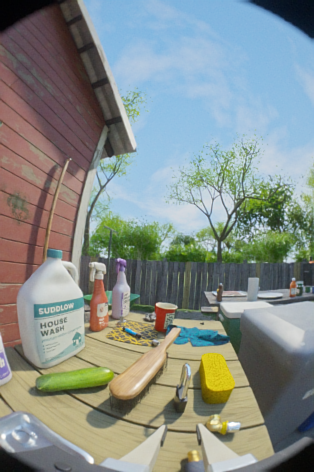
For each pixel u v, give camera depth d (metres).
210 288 3.284
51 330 0.241
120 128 1.483
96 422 0.100
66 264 0.359
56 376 0.160
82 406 0.129
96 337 0.431
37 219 0.784
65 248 1.048
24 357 0.199
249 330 0.436
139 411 0.144
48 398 0.116
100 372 0.210
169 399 0.179
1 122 0.327
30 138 0.597
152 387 0.218
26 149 0.597
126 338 0.454
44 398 0.111
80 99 0.897
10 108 0.353
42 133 0.674
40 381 0.131
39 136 0.659
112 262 4.074
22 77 0.277
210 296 1.562
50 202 0.880
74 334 0.308
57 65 0.454
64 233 1.036
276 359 0.214
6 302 0.524
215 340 0.425
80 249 1.205
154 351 0.284
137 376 0.190
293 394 0.116
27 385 0.120
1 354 0.116
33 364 0.191
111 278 3.996
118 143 1.677
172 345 0.426
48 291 0.263
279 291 1.471
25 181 0.653
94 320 0.476
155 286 3.645
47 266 0.293
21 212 0.659
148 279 3.723
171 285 3.547
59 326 0.266
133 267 3.888
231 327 0.814
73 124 0.931
